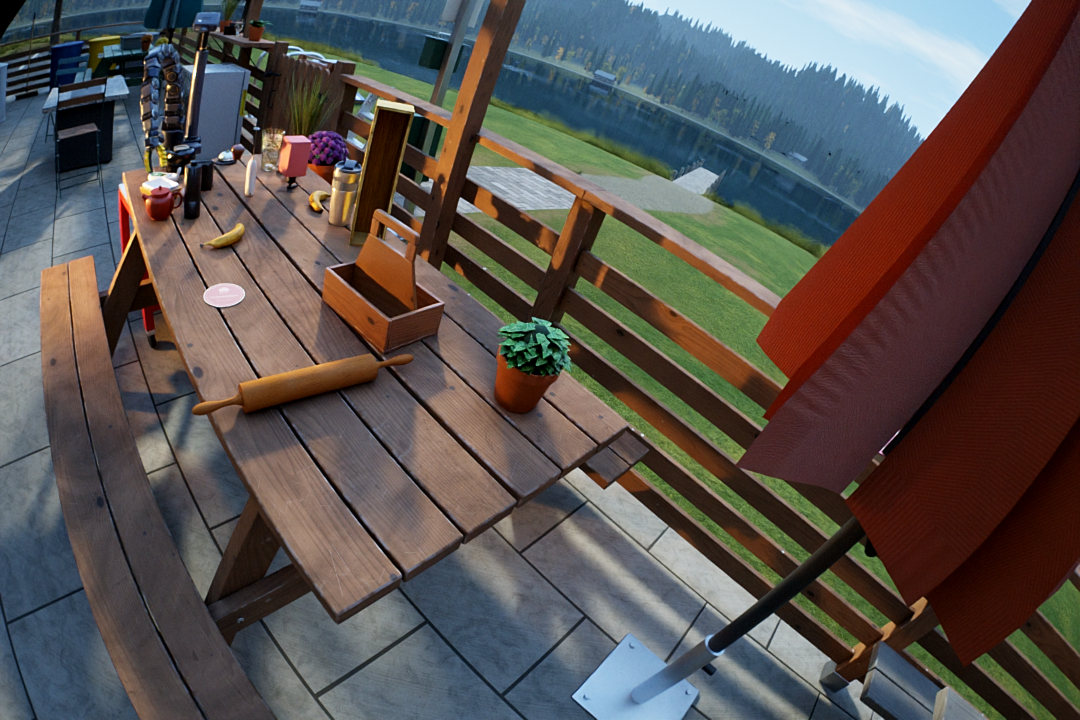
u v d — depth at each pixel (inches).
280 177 59.51
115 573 25.70
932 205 23.51
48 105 72.00
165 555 29.20
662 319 62.11
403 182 84.96
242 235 44.18
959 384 19.14
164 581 27.67
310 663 42.04
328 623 46.39
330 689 40.81
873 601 53.33
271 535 31.57
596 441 40.15
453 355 42.14
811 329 31.23
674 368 63.11
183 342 31.12
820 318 30.62
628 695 51.32
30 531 33.46
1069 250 13.94
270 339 35.24
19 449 38.86
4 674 20.13
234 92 100.57
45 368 33.90
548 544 66.14
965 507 16.91
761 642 63.35
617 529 72.49
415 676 45.64
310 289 42.11
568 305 70.51
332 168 82.07
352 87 88.74
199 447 55.44
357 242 51.18
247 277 40.04
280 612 44.86
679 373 62.87
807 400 19.32
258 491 25.33
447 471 32.20
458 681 46.93
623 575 66.08
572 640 55.66
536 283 72.89
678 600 65.46
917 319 17.37
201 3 128.12
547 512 70.53
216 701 23.28
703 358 60.18
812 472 22.93
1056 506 13.94
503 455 35.19
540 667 51.50
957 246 15.30
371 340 39.17
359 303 38.40
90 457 31.03
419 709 42.86
